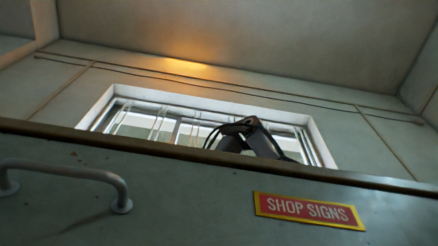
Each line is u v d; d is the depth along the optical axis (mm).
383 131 2003
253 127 767
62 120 1495
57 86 1789
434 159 1786
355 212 323
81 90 1796
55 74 1922
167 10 2361
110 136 361
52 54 2192
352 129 1951
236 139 854
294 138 2061
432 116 2213
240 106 2006
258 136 748
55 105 1604
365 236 298
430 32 2368
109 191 293
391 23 2344
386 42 2424
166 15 2382
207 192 314
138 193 297
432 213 346
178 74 2235
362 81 2613
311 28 2389
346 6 2291
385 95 2644
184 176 330
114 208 273
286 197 326
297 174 365
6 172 262
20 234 238
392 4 2270
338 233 295
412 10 2287
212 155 362
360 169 1561
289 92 2293
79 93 1760
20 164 252
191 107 2025
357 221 312
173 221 274
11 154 314
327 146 1709
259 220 293
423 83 2358
